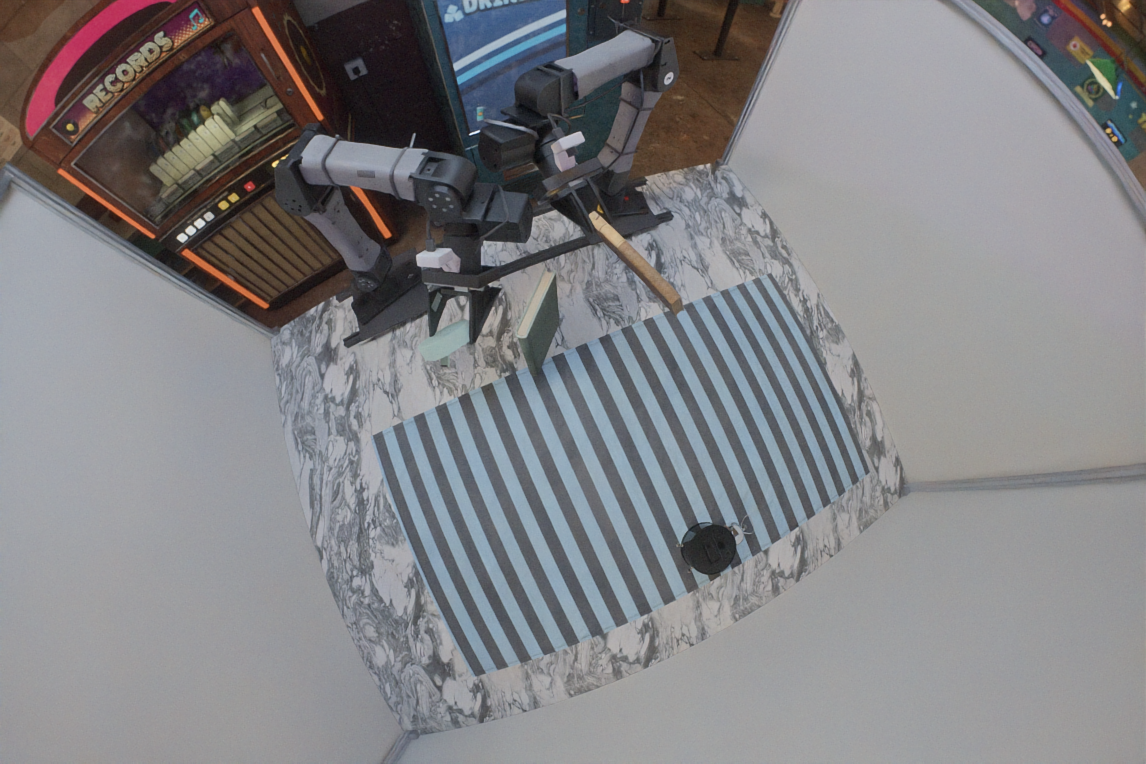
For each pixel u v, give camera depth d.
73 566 0.163
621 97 0.540
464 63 0.900
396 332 0.781
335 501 0.694
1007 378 0.385
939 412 0.565
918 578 0.411
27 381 0.155
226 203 0.914
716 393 0.752
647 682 0.569
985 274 0.372
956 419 0.523
